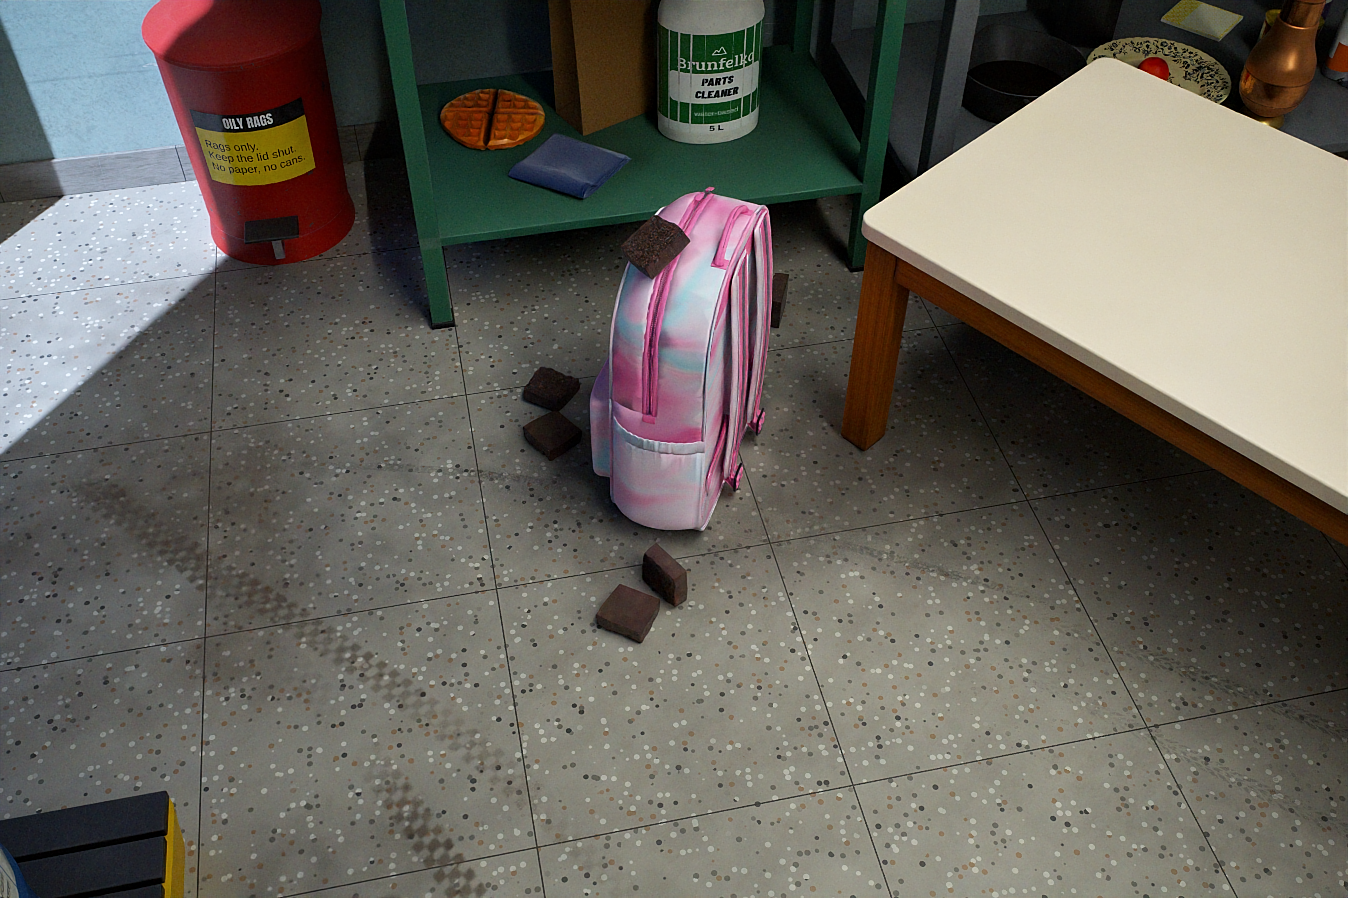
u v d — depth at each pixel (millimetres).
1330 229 1771
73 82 2373
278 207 2302
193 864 1601
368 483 2023
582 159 2273
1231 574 1912
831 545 1945
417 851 1613
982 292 1686
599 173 2243
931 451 2075
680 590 1845
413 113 1964
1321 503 1497
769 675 1790
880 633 1838
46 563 1914
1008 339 1719
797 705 1758
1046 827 1640
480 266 2381
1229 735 1730
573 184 2196
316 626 1841
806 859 1609
